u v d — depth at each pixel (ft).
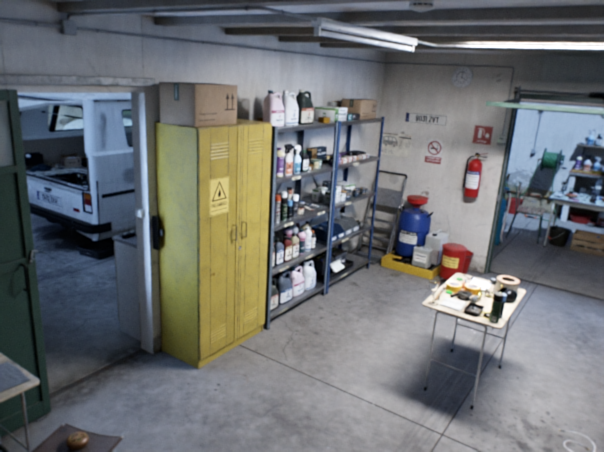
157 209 12.341
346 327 15.273
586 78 16.816
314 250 16.440
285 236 15.191
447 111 19.692
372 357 13.708
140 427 10.589
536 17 6.922
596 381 13.136
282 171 14.172
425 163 20.649
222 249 12.439
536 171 30.323
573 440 10.887
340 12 8.577
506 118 18.509
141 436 10.334
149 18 11.051
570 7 6.672
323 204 16.900
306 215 15.472
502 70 18.247
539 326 15.987
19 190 9.315
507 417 11.526
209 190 11.619
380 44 9.972
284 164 14.361
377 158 18.652
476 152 19.383
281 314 15.878
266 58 14.556
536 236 25.583
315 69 16.715
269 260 14.257
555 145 29.441
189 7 7.678
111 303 16.012
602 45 10.448
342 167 16.600
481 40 11.627
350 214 21.036
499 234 23.578
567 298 18.231
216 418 10.985
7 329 9.738
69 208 19.172
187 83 11.207
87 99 17.804
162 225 12.360
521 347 14.645
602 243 22.903
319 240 17.462
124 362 12.873
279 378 12.544
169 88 11.228
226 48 13.160
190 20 10.565
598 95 16.586
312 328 15.104
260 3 6.812
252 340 14.251
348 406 11.617
